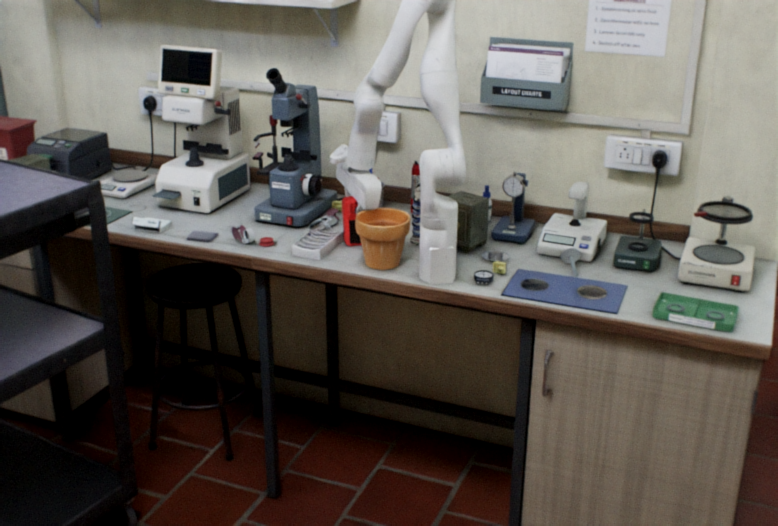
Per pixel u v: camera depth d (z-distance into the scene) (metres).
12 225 2.087
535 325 2.319
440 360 3.076
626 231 2.657
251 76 2.965
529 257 2.509
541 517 2.479
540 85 2.539
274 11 2.852
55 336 2.377
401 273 2.412
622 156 2.552
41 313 2.497
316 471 2.976
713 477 2.242
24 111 3.325
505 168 2.745
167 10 2.998
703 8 2.365
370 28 2.751
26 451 2.740
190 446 3.104
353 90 2.845
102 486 2.588
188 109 2.735
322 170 2.989
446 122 2.258
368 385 3.130
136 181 3.005
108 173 3.180
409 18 2.253
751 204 2.465
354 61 2.809
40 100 3.278
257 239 2.628
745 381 2.124
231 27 2.930
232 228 2.627
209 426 3.213
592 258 2.467
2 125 3.139
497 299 2.270
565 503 2.433
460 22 2.639
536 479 2.441
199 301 2.841
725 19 2.328
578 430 2.339
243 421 3.244
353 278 2.406
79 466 2.673
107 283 2.364
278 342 3.314
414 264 2.466
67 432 3.113
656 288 2.328
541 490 2.448
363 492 2.877
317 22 2.809
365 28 2.757
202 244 2.594
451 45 2.260
